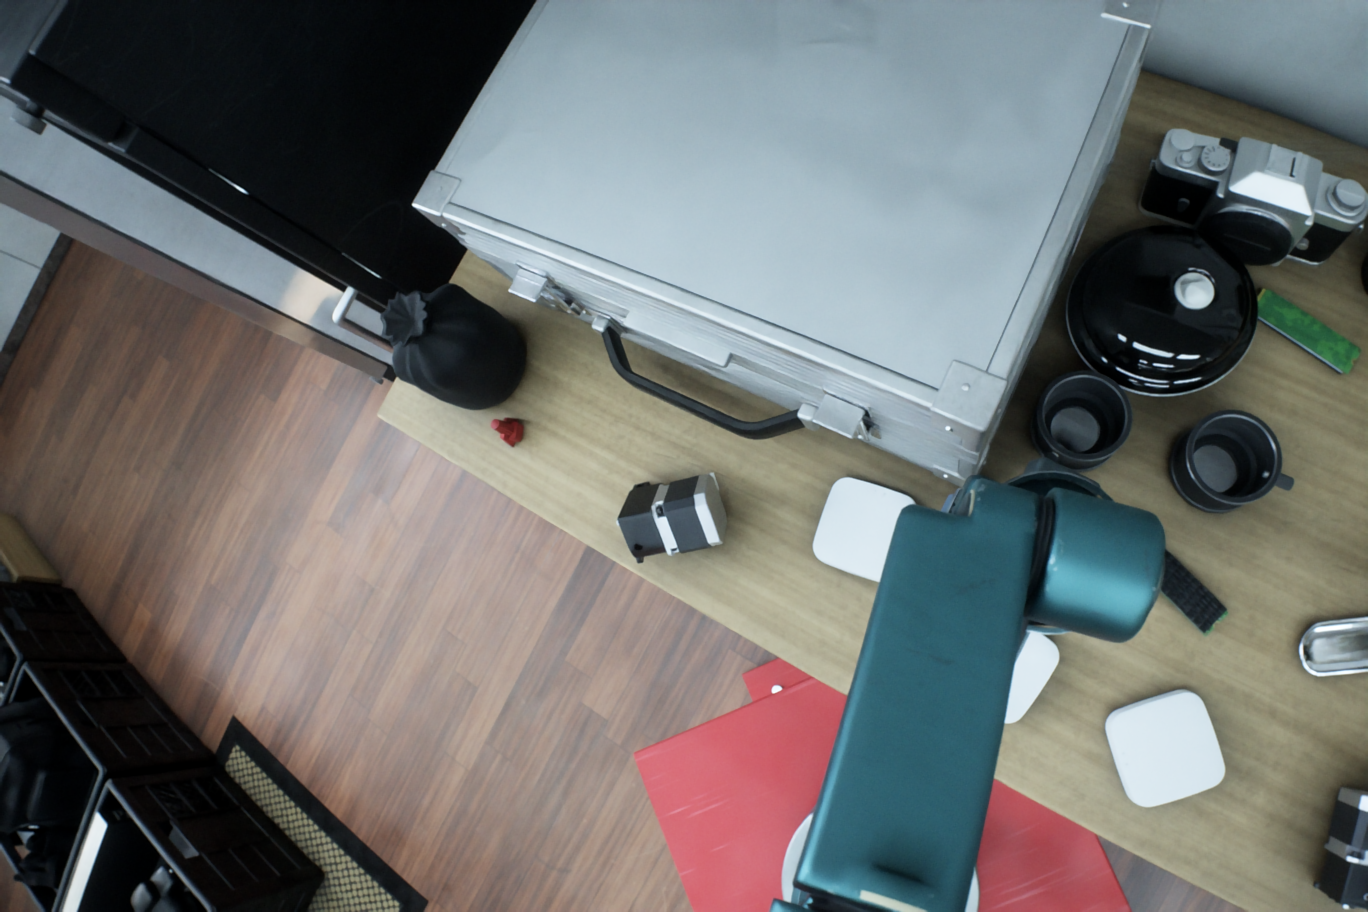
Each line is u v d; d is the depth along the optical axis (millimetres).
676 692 1362
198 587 1780
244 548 1758
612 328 579
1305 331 472
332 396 1775
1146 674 465
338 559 1661
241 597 1728
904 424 435
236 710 1660
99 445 2035
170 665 1756
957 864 191
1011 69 404
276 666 1650
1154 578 228
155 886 1263
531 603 1490
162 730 1626
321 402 1782
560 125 492
